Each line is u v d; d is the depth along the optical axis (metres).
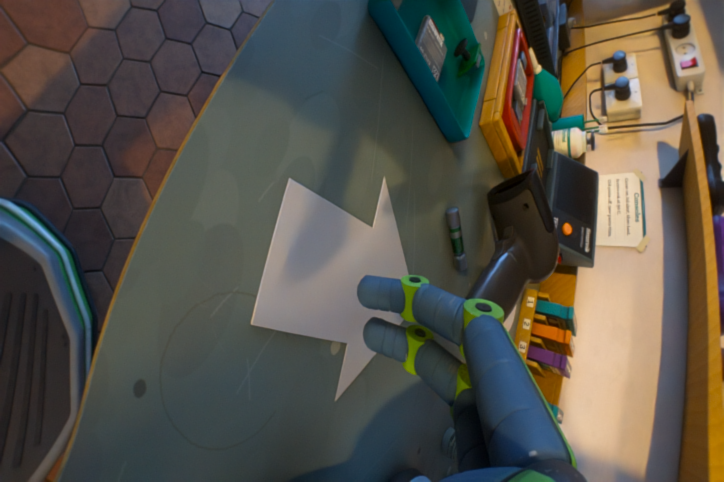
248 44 0.121
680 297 0.333
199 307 0.111
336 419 0.167
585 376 0.408
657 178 0.421
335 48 0.157
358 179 0.173
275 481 0.137
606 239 0.462
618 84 0.484
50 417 0.364
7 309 0.325
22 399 0.337
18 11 0.427
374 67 0.179
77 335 0.416
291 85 0.138
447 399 0.096
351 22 0.164
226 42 0.836
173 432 0.101
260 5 0.907
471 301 0.100
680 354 0.308
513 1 0.382
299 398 0.148
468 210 0.278
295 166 0.142
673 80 0.439
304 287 0.147
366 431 0.186
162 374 0.099
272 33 0.129
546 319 0.398
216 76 0.826
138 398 0.092
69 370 0.396
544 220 0.244
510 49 0.298
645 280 0.387
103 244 0.614
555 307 0.386
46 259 0.370
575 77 0.617
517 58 0.321
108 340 0.084
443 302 0.103
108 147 0.611
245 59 0.120
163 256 0.100
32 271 0.350
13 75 0.427
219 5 0.805
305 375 0.150
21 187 0.448
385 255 0.191
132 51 0.630
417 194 0.217
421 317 0.110
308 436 0.152
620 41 0.575
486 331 0.079
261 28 0.125
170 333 0.102
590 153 0.552
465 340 0.086
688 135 0.324
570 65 0.643
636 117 0.484
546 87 0.401
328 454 0.163
